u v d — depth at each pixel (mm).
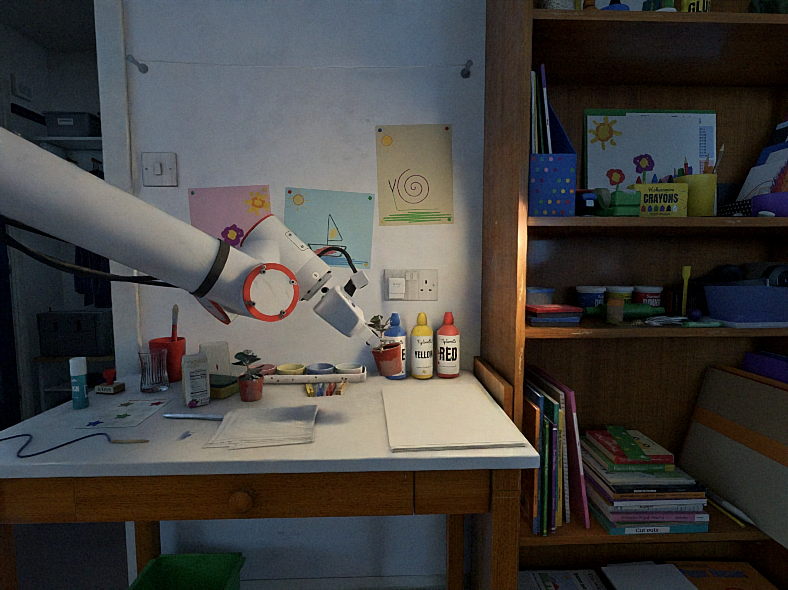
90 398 851
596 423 1104
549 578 1072
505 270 861
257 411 763
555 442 836
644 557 1142
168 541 1108
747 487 912
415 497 629
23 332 2379
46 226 393
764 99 1046
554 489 845
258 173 1034
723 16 761
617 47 850
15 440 649
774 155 980
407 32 1018
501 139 886
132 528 1083
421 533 1131
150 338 1060
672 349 1094
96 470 577
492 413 740
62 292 2694
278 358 1076
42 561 1347
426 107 1035
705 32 795
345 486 621
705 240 1072
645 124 1032
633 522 848
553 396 898
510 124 824
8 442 642
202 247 477
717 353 1099
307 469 587
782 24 769
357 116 1031
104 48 981
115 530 1503
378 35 1016
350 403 819
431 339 988
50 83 2589
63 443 638
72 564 1334
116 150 1002
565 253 1062
